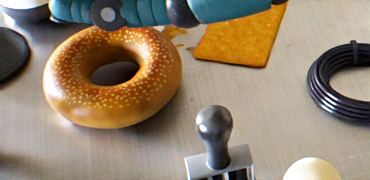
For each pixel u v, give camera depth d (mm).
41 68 511
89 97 453
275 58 544
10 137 463
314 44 561
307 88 524
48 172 445
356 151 483
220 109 374
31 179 440
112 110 453
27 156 453
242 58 535
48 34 538
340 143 487
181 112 493
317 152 479
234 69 531
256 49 544
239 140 480
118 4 291
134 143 469
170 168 457
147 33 499
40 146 460
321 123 499
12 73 499
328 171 419
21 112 479
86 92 455
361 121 499
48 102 488
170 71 482
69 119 459
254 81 523
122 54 503
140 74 473
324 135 491
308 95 518
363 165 475
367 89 529
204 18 293
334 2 605
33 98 489
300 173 415
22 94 491
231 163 406
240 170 412
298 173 415
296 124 496
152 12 292
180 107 497
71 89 456
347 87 529
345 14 594
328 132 493
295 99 514
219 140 373
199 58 534
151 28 505
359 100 499
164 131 479
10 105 483
